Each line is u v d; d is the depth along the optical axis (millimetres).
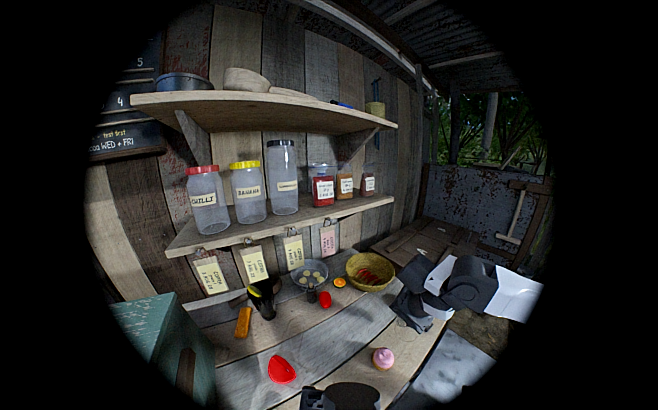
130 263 322
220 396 179
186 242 242
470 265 157
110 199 264
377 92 736
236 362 267
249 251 292
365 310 454
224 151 461
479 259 162
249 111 292
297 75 520
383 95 820
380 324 392
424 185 1275
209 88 225
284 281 612
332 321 421
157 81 156
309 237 755
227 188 497
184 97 172
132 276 328
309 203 510
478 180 848
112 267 280
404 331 352
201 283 496
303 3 513
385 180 1001
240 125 395
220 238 269
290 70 498
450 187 1064
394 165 1027
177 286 438
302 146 620
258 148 525
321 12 583
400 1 477
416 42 797
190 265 462
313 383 241
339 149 708
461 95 6170
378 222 1072
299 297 526
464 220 982
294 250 352
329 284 595
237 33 348
